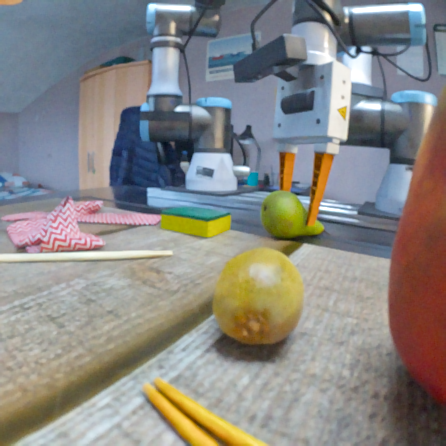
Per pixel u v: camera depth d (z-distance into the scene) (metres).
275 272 0.131
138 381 0.111
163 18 0.540
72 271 0.222
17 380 0.097
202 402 0.102
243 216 0.497
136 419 0.090
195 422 0.092
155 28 0.553
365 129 0.450
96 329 0.146
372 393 0.101
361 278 0.227
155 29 0.553
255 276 0.129
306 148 2.261
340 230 0.415
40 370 0.107
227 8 2.323
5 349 0.115
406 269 0.079
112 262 0.249
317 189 0.324
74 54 2.925
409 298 0.077
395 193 0.424
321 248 0.312
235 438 0.079
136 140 1.747
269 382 0.114
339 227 0.435
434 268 0.066
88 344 0.132
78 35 2.682
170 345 0.138
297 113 0.341
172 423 0.086
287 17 2.101
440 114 0.067
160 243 0.314
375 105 0.434
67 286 0.194
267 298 0.123
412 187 0.085
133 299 0.184
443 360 0.064
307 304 0.184
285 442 0.083
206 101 0.626
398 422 0.084
